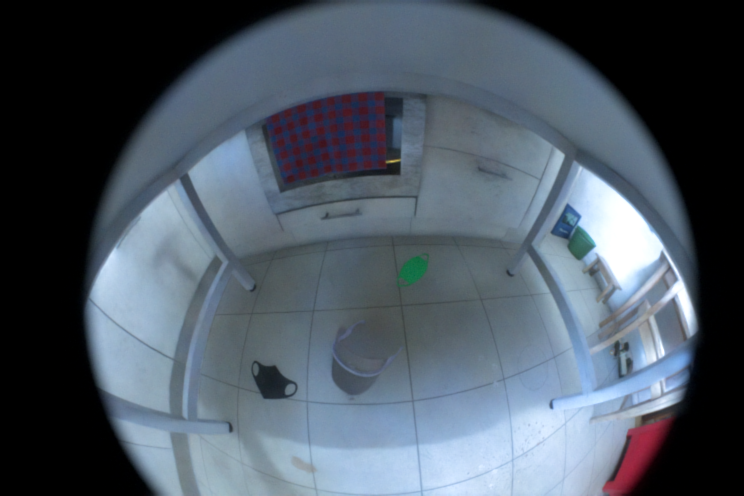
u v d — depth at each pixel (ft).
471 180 1.700
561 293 1.292
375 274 2.288
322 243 2.663
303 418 1.292
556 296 1.374
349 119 0.877
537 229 1.540
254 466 0.800
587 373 0.789
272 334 1.778
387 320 1.932
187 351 1.279
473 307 2.030
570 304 1.208
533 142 0.990
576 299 2.128
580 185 2.155
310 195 1.675
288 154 1.039
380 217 2.189
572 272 2.572
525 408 1.282
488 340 1.787
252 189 1.399
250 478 0.664
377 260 2.430
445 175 1.671
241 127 0.425
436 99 0.830
